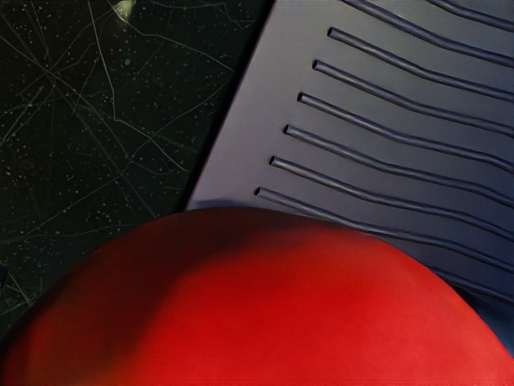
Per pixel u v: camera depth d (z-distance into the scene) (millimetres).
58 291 101
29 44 222
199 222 105
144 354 90
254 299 94
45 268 244
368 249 105
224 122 239
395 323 95
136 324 92
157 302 93
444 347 97
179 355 90
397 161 257
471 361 98
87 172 237
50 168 234
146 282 96
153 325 92
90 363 91
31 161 232
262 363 90
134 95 233
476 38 250
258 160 246
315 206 255
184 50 232
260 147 244
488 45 251
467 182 265
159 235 103
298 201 253
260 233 102
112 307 95
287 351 90
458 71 252
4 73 223
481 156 262
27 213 237
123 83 231
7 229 237
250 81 237
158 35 229
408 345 94
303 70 240
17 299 245
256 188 249
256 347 90
